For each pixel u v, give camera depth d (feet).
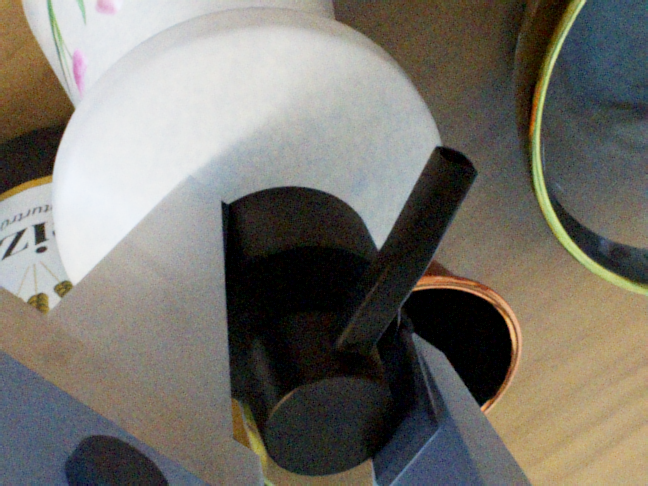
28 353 0.268
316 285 0.586
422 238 0.515
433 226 0.513
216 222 0.553
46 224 0.927
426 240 0.516
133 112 0.622
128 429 0.270
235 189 0.615
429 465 0.525
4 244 0.922
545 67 0.923
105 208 0.638
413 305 0.925
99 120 0.627
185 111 0.618
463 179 0.506
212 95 0.617
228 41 0.620
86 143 0.632
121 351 0.338
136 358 0.342
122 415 0.273
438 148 0.510
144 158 0.623
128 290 0.388
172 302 0.408
